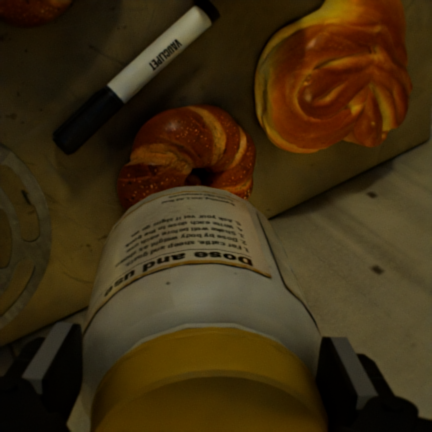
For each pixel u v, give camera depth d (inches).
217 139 15.11
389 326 14.60
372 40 15.42
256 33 15.61
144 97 14.86
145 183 14.58
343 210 19.09
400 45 16.22
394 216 18.34
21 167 11.61
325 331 14.90
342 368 5.48
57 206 15.05
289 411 5.42
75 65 13.52
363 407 4.67
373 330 14.60
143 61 13.77
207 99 15.84
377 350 14.04
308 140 16.10
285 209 19.35
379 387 5.42
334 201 19.59
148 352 5.61
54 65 13.26
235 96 16.25
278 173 18.43
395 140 20.58
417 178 19.85
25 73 12.99
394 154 20.91
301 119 15.50
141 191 14.67
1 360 15.92
